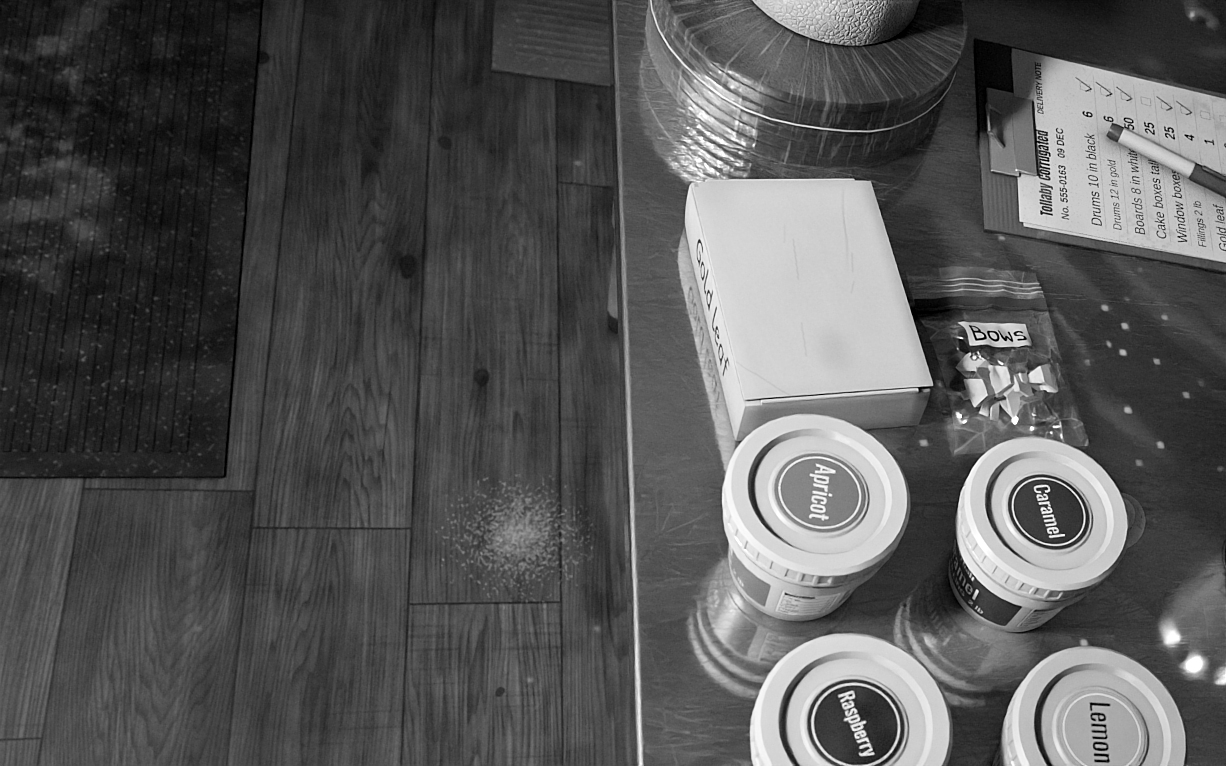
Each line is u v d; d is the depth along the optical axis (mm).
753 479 888
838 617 973
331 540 1778
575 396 1994
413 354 1939
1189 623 1073
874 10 1112
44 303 1792
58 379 1753
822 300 1037
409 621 1762
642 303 1041
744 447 891
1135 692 909
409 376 1921
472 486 1877
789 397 990
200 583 1698
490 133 2161
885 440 1057
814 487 898
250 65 2067
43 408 1730
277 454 1807
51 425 1723
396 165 2076
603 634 1841
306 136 2047
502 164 2141
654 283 1053
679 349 1033
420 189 2070
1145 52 1383
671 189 1101
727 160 1135
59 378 1754
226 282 1891
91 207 1876
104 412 1752
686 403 1013
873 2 1104
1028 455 969
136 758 1584
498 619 1802
